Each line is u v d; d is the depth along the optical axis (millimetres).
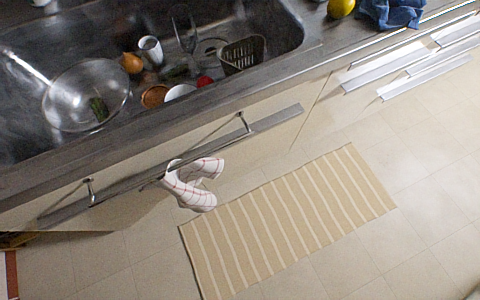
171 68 714
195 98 437
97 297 1050
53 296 1061
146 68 719
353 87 654
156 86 673
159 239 1138
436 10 492
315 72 468
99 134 415
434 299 987
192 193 600
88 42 644
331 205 1159
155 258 1104
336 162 1246
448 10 493
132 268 1091
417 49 696
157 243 1131
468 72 1439
